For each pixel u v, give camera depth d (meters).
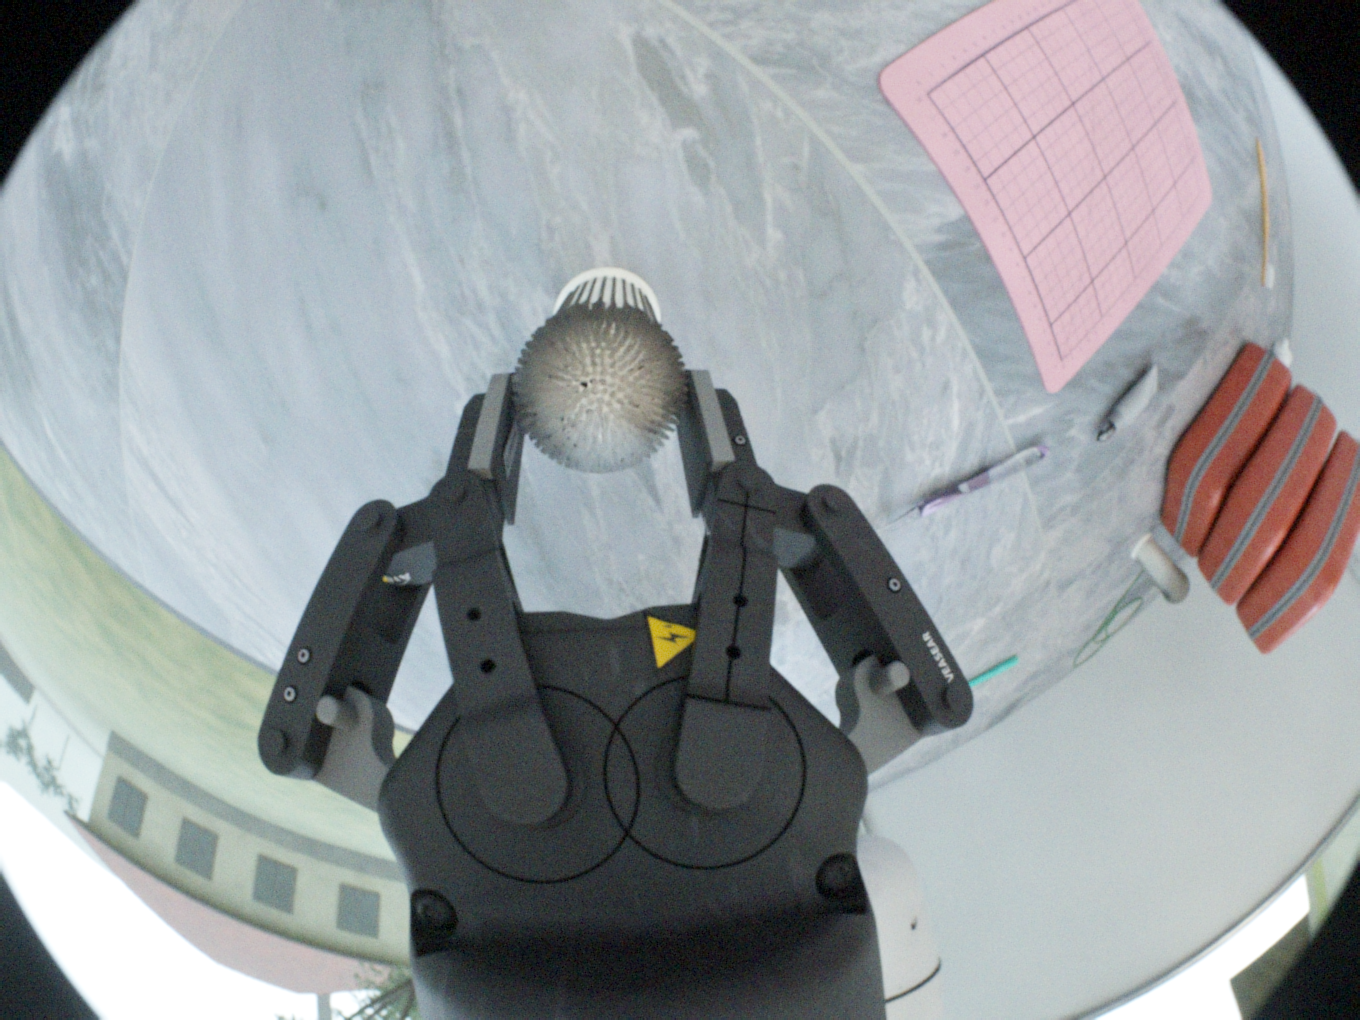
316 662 0.059
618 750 0.061
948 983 0.430
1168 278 0.147
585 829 0.053
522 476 0.214
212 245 0.097
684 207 0.142
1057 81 0.079
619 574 0.267
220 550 0.209
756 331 0.180
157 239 0.076
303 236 0.115
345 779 0.055
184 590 0.226
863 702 0.075
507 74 0.095
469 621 0.063
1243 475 0.166
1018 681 0.551
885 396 0.207
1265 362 0.138
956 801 0.684
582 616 0.074
